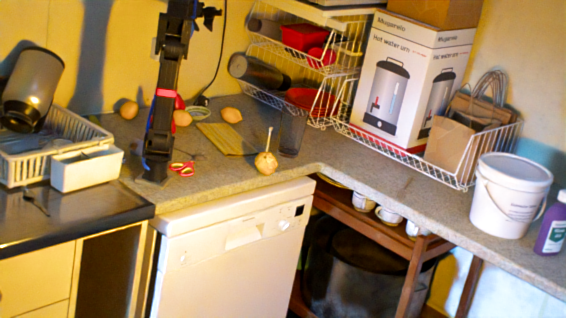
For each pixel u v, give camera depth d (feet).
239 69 9.486
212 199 7.384
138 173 7.375
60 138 7.321
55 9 7.715
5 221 6.220
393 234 8.422
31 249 6.081
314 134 9.160
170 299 7.421
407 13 8.620
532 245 7.493
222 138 8.472
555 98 8.587
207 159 7.953
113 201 6.822
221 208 7.437
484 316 9.598
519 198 7.327
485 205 7.499
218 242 7.581
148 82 8.902
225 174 7.700
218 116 9.134
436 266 9.944
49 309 6.544
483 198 7.507
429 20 8.450
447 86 8.943
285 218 8.234
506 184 7.302
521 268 7.057
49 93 7.380
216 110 9.305
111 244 7.294
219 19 9.314
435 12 8.388
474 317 9.694
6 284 6.130
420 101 8.649
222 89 9.806
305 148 8.707
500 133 8.687
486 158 7.637
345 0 8.448
